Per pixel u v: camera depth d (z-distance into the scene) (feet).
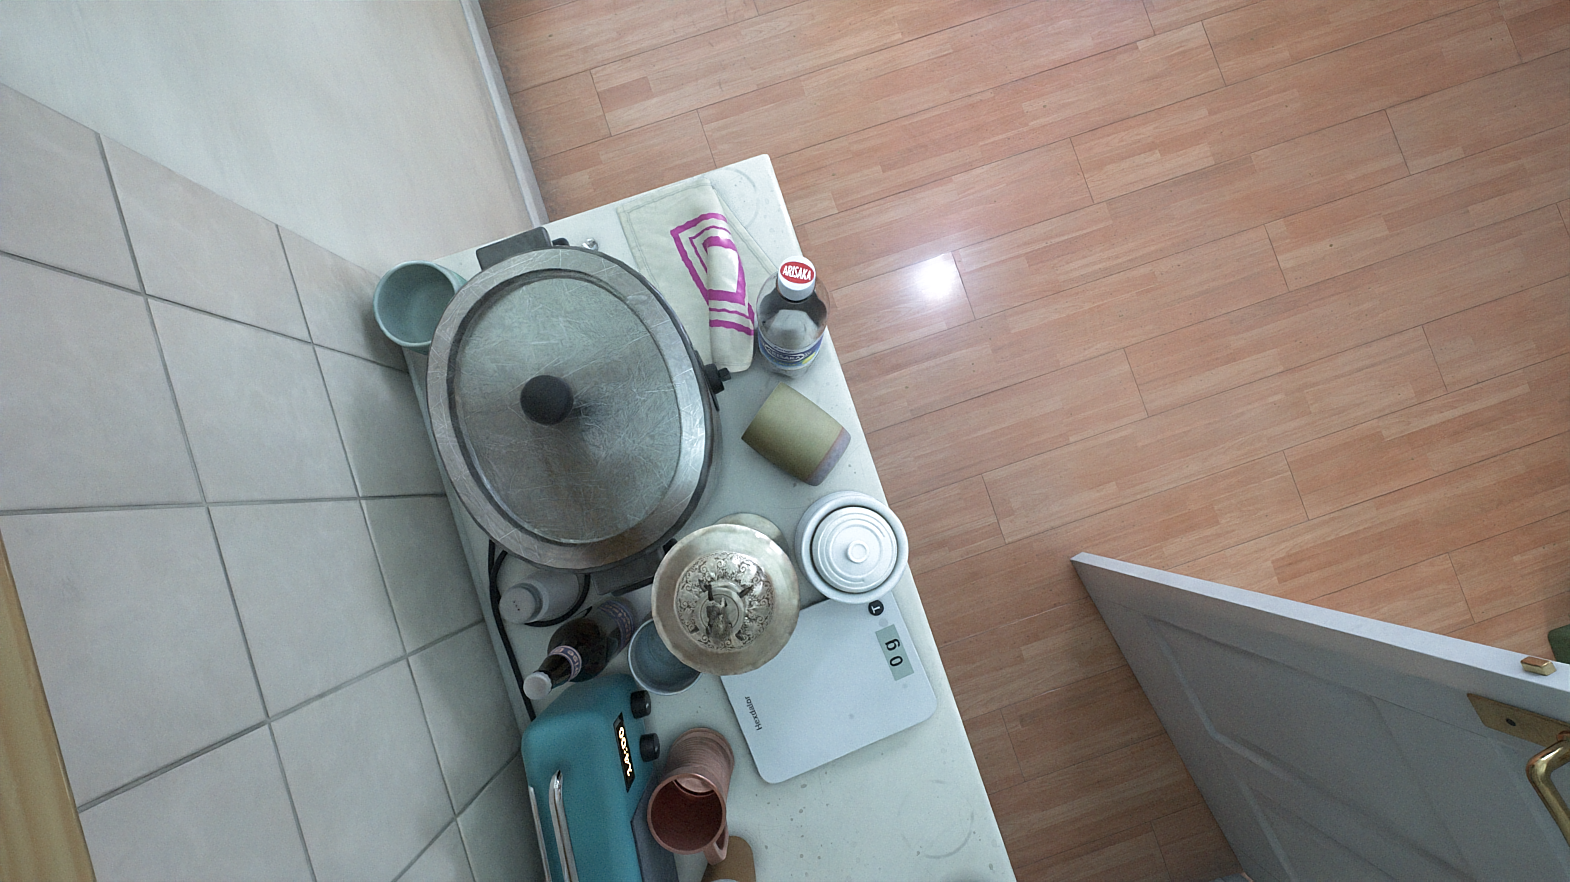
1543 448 5.441
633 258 2.426
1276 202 5.531
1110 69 5.579
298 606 1.518
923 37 5.578
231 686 1.286
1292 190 5.538
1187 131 5.557
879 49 5.569
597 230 2.430
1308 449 5.423
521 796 2.187
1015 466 5.393
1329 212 5.530
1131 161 5.538
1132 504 5.385
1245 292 5.488
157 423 1.317
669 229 2.427
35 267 1.180
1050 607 5.335
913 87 5.555
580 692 2.101
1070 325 5.460
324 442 1.797
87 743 1.017
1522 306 5.503
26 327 1.131
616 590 1.992
